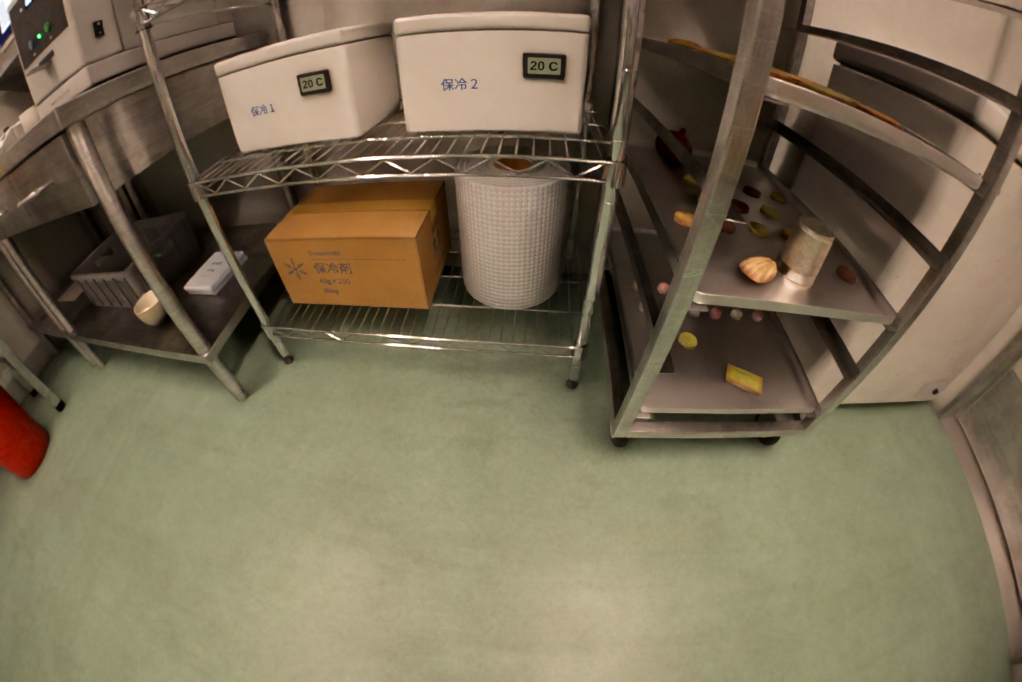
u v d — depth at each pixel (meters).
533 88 0.510
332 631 0.502
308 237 0.724
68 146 0.304
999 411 0.526
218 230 0.618
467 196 0.685
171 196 1.029
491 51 0.470
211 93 0.601
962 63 0.390
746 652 0.450
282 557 0.588
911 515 0.553
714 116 0.770
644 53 0.689
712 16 0.589
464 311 1.067
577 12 0.640
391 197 0.834
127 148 0.428
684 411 0.604
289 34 0.675
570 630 0.522
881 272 0.493
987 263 0.376
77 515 0.533
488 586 0.581
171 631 0.427
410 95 0.524
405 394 0.871
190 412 0.803
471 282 0.851
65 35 0.221
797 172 0.745
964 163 0.278
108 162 0.394
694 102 0.755
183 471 0.685
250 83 0.495
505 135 0.570
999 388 0.537
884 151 0.443
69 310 0.820
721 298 0.416
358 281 0.805
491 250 0.744
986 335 0.506
